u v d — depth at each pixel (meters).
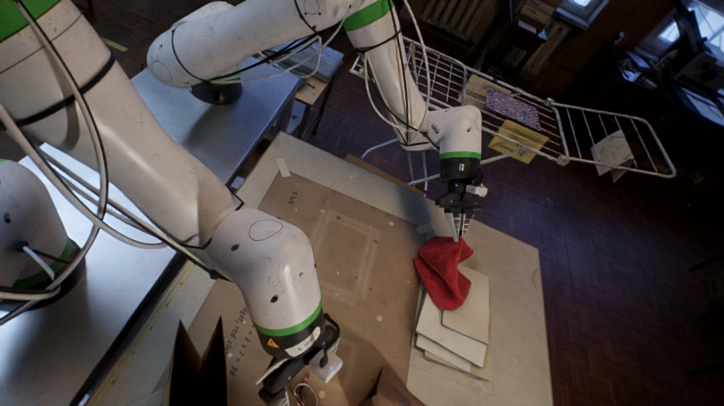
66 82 0.333
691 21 2.827
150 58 0.831
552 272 2.273
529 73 3.941
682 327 2.356
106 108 0.367
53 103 0.334
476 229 1.160
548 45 3.655
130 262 0.744
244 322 0.760
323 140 2.325
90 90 0.350
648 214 3.082
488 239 1.150
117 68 0.381
